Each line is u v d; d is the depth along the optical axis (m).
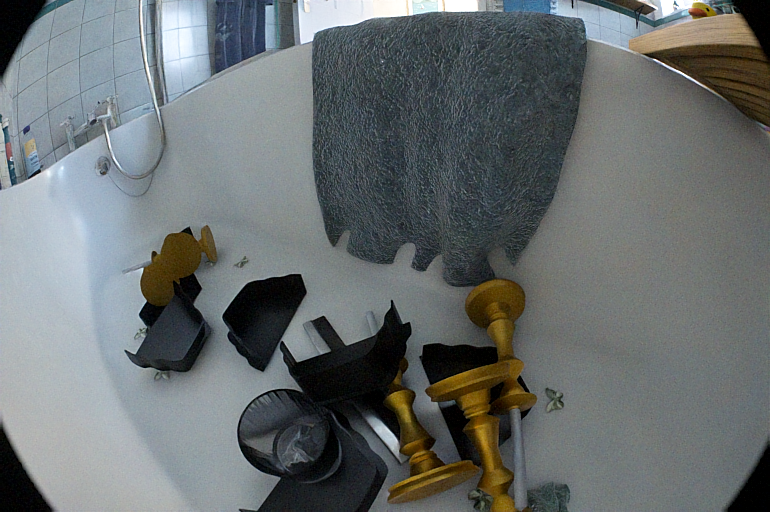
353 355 0.311
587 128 0.234
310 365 0.318
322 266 0.503
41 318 0.123
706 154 0.137
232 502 0.163
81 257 0.396
